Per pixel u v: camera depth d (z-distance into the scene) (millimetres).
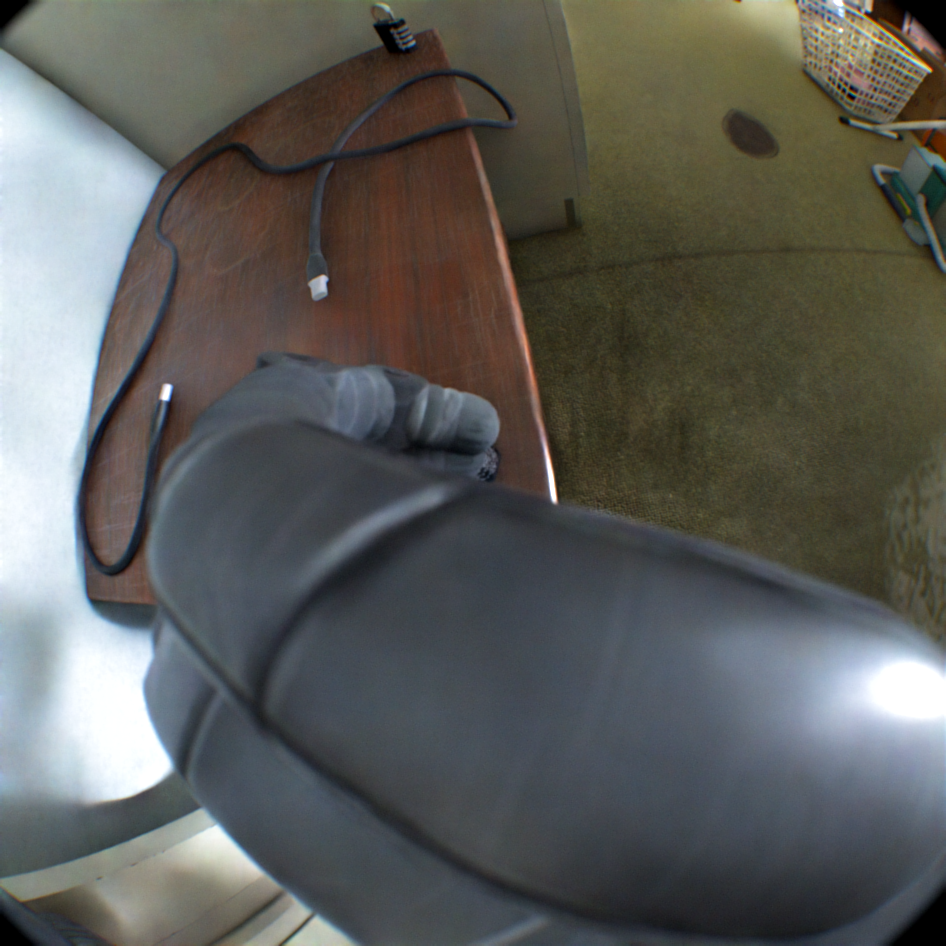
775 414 600
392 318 221
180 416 264
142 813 249
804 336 594
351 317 229
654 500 646
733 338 639
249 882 217
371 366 78
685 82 736
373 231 237
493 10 287
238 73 310
